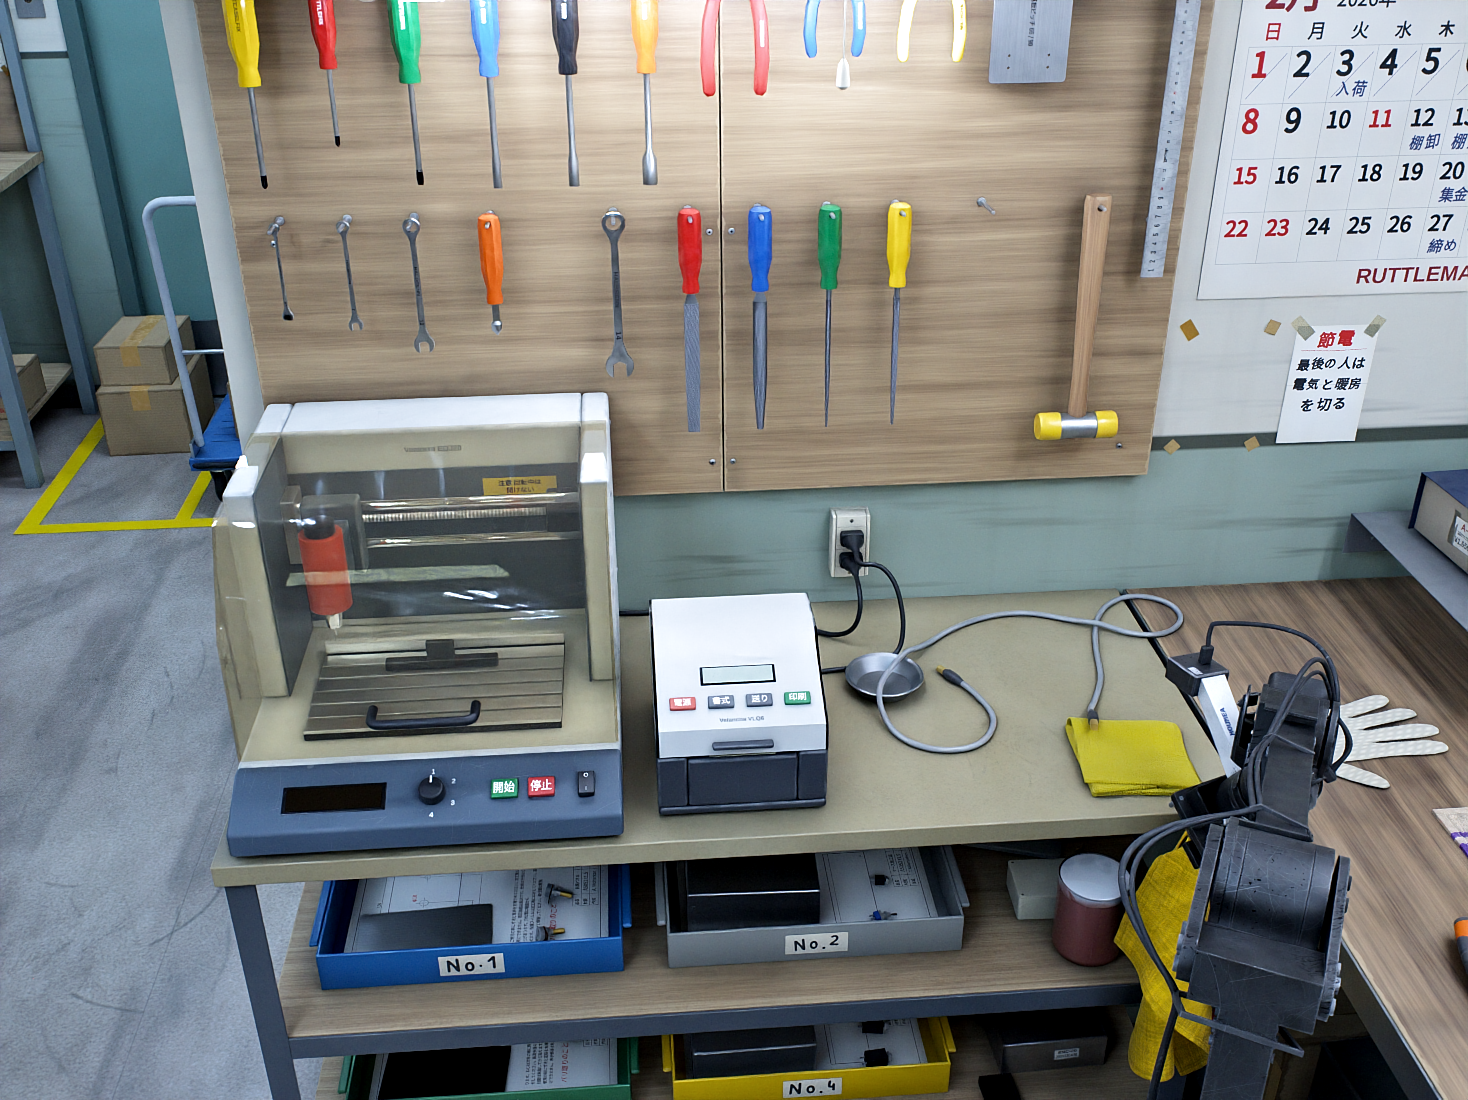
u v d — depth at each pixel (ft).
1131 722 5.208
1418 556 5.634
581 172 5.067
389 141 4.964
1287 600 6.053
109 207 14.088
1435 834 4.751
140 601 11.635
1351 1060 5.762
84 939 8.332
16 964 8.162
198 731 10.091
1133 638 5.802
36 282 14.417
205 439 13.007
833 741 5.212
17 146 13.743
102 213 14.149
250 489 4.745
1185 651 5.717
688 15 4.847
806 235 5.240
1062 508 5.956
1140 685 5.512
